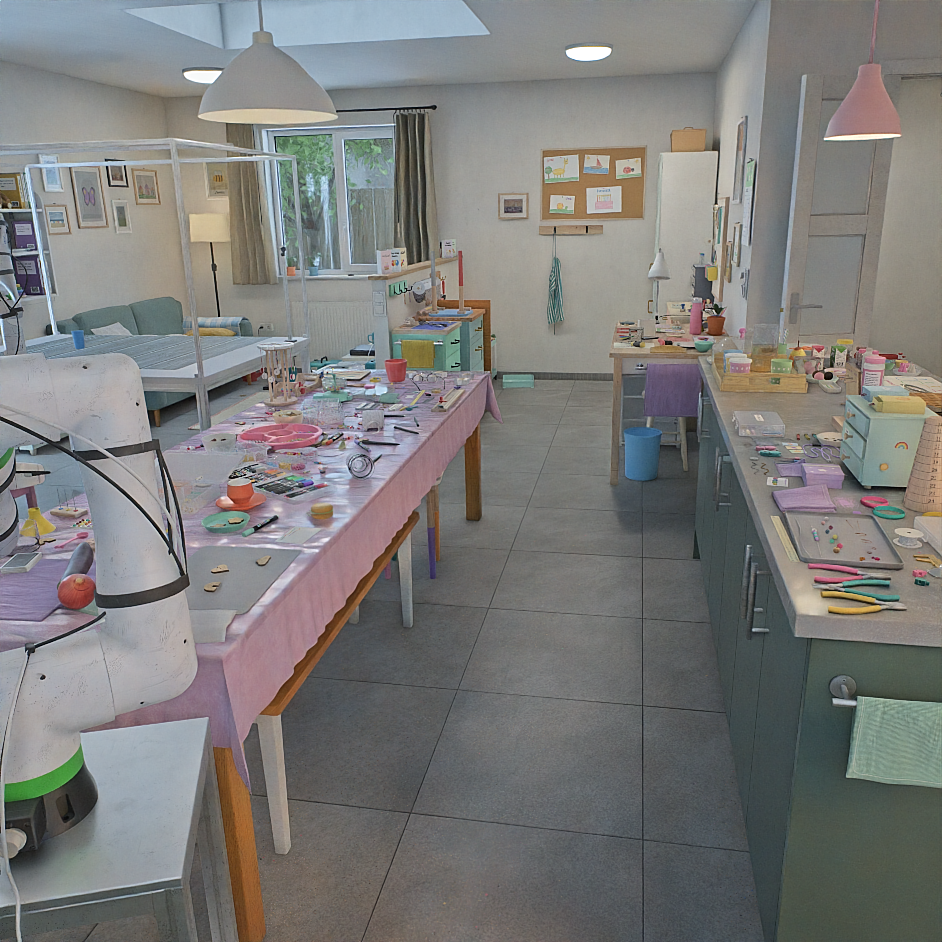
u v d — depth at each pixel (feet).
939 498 5.542
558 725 8.428
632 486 15.609
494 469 16.792
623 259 24.093
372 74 21.625
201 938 6.023
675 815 7.151
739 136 16.044
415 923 6.115
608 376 25.149
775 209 13.697
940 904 4.652
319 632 6.457
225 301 26.715
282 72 7.984
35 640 5.196
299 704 8.874
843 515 5.494
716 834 6.926
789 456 6.883
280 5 17.512
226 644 5.099
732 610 7.546
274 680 5.657
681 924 6.064
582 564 12.230
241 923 5.754
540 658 9.692
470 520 14.052
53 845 3.792
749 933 5.978
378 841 6.920
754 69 14.496
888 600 4.344
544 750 8.043
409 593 10.322
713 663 9.516
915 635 4.148
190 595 5.741
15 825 3.646
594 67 21.200
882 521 5.440
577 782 7.585
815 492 5.772
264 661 5.514
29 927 3.524
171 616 4.004
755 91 14.249
